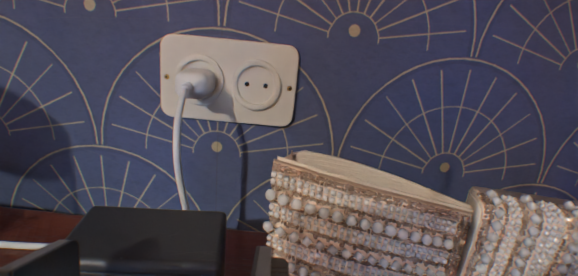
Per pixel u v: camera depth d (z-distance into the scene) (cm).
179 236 18.3
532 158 36.8
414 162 36.5
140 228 18.6
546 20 31.7
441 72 33.2
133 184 36.4
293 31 31.5
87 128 34.0
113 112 33.6
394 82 33.4
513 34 32.1
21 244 28.2
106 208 20.0
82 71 32.1
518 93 34.2
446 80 33.5
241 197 37.3
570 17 31.6
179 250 17.2
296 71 32.2
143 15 30.5
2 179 35.7
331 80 33.2
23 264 10.6
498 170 37.2
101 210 19.7
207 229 19.3
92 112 33.5
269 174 36.4
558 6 31.3
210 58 31.2
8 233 30.1
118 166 35.6
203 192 36.9
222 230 19.5
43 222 32.5
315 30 31.5
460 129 35.3
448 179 37.3
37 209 37.1
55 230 31.6
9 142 34.3
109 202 37.0
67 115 33.5
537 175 37.6
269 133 34.9
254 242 33.9
